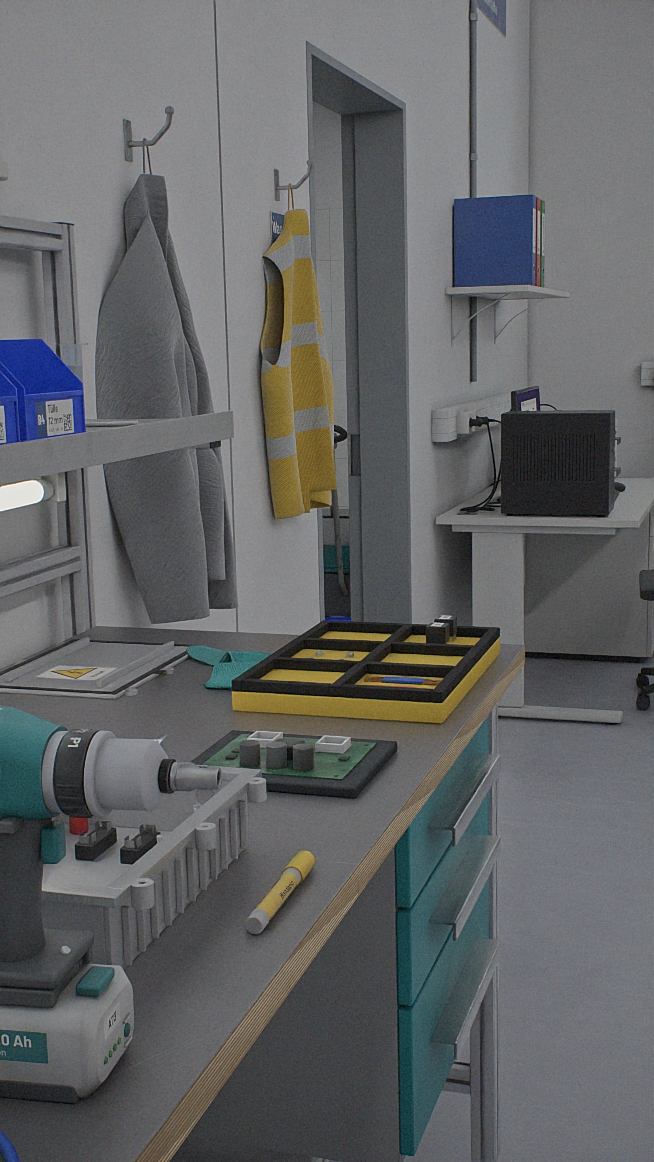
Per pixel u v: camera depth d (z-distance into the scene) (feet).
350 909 5.237
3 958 2.799
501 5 18.860
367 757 4.844
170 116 7.989
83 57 7.567
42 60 7.146
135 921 3.385
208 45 9.223
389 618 15.098
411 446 14.909
